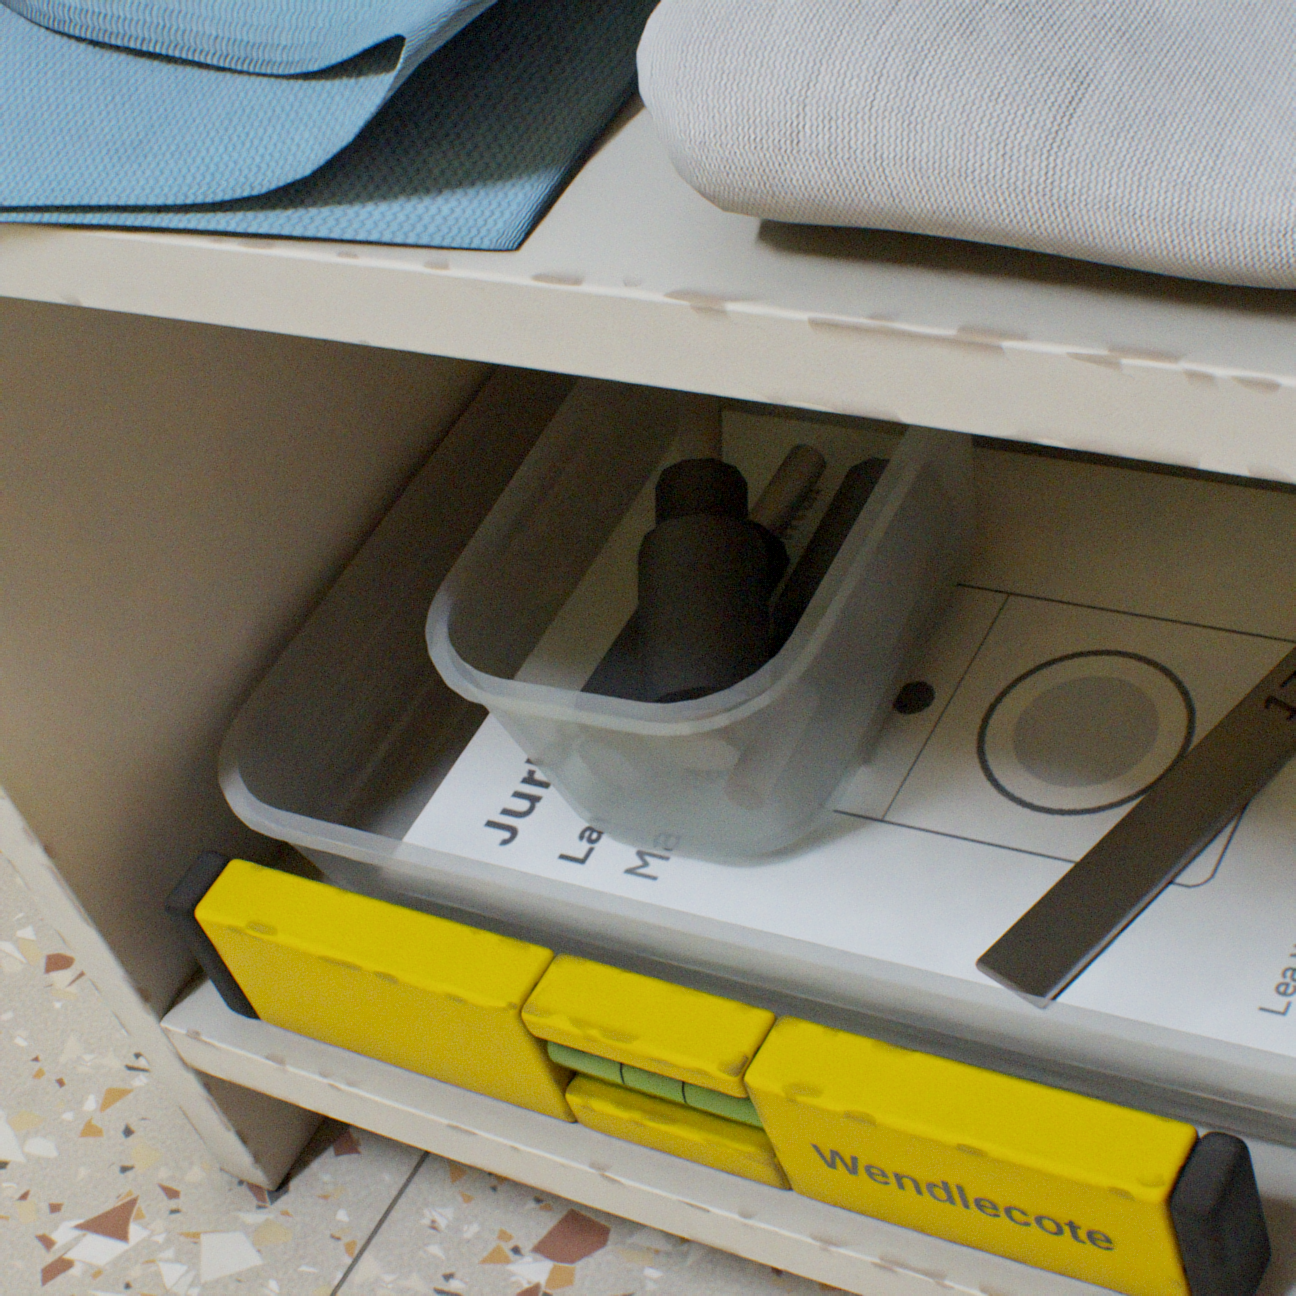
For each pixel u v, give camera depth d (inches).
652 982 19.68
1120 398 12.06
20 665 20.91
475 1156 21.50
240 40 15.25
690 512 21.87
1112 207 11.51
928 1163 18.36
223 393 22.30
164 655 22.26
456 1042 20.79
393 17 13.78
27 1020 27.17
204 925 21.62
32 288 15.98
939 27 12.10
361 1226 24.13
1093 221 11.59
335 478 23.68
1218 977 19.67
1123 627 22.40
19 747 21.05
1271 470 11.90
